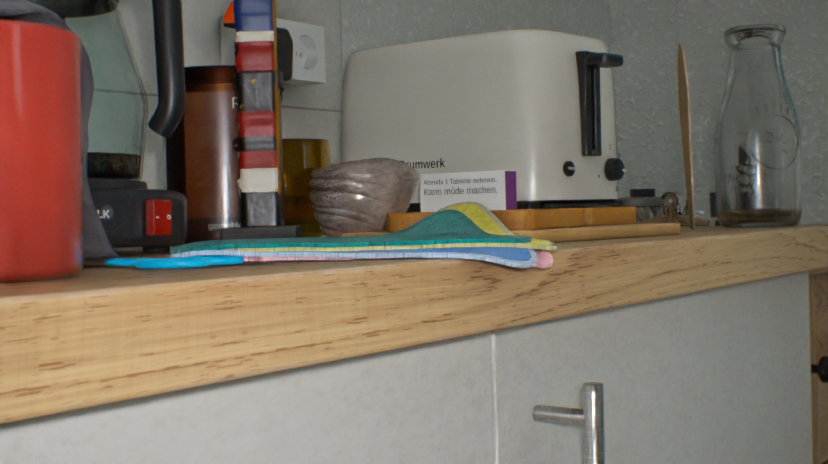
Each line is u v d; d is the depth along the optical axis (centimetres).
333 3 146.6
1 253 42.9
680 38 206.4
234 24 82.6
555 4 196.5
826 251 106.4
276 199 81.9
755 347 102.2
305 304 46.7
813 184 193.9
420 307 53.3
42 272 44.0
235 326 43.4
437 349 61.5
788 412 109.5
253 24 81.6
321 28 138.2
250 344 44.1
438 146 110.7
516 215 74.1
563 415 68.5
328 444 54.1
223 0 130.6
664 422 85.8
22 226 43.4
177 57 71.5
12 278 43.3
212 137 86.8
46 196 44.1
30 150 43.6
